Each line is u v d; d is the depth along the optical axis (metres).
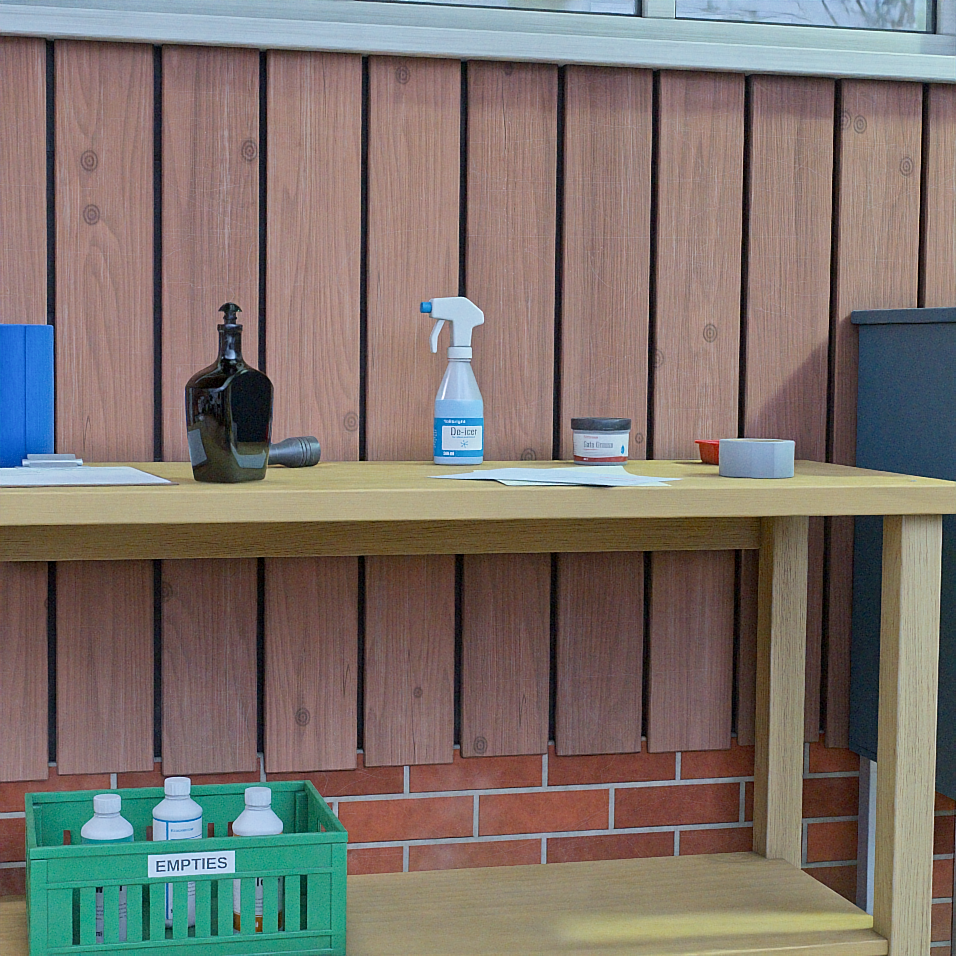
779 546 2.967
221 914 2.439
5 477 2.397
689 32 3.021
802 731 2.998
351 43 2.812
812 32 3.073
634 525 2.958
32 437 2.619
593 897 2.776
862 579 3.066
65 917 2.389
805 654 2.992
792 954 2.557
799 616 2.983
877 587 3.014
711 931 2.620
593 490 2.400
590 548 2.942
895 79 3.059
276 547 2.819
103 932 2.479
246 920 2.448
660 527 2.969
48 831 2.670
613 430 2.830
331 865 2.470
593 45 2.905
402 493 2.339
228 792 2.727
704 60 2.951
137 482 2.342
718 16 7.847
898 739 2.564
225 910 2.440
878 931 2.620
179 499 2.271
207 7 2.830
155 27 2.739
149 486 2.328
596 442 2.831
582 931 2.614
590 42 2.903
